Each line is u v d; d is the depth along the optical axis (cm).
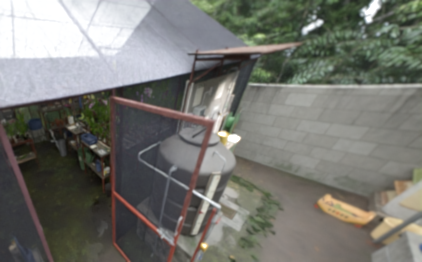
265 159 420.7
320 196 331.5
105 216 307.1
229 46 336.4
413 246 204.0
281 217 294.0
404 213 264.8
